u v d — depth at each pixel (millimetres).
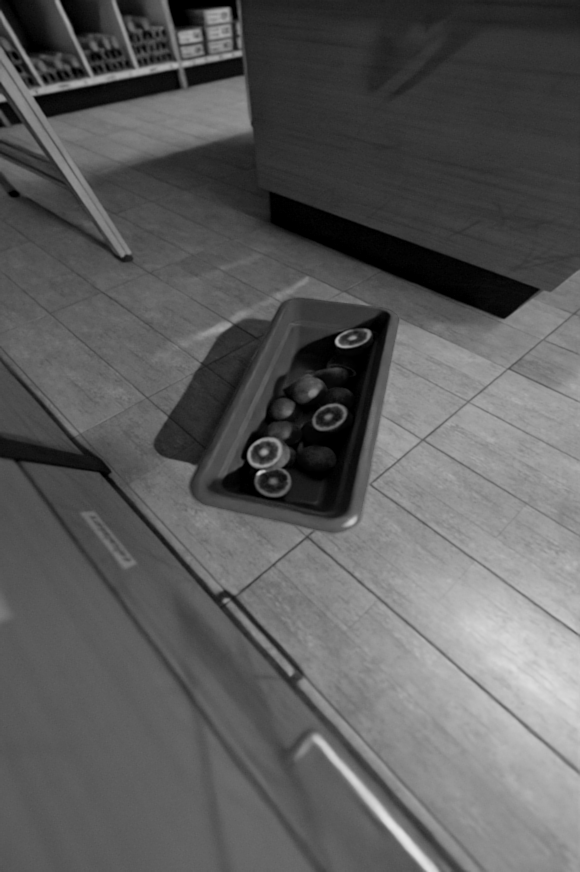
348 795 229
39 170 640
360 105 481
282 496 431
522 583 374
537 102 361
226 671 251
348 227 696
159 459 476
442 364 564
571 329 604
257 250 786
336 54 450
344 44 435
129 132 1302
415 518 419
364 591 374
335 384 482
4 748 115
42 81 1341
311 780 215
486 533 406
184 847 129
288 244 797
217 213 897
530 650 339
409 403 520
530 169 410
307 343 537
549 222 441
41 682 144
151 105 1506
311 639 350
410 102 437
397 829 194
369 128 497
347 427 393
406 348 588
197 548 405
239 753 191
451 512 421
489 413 507
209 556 400
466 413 506
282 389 532
